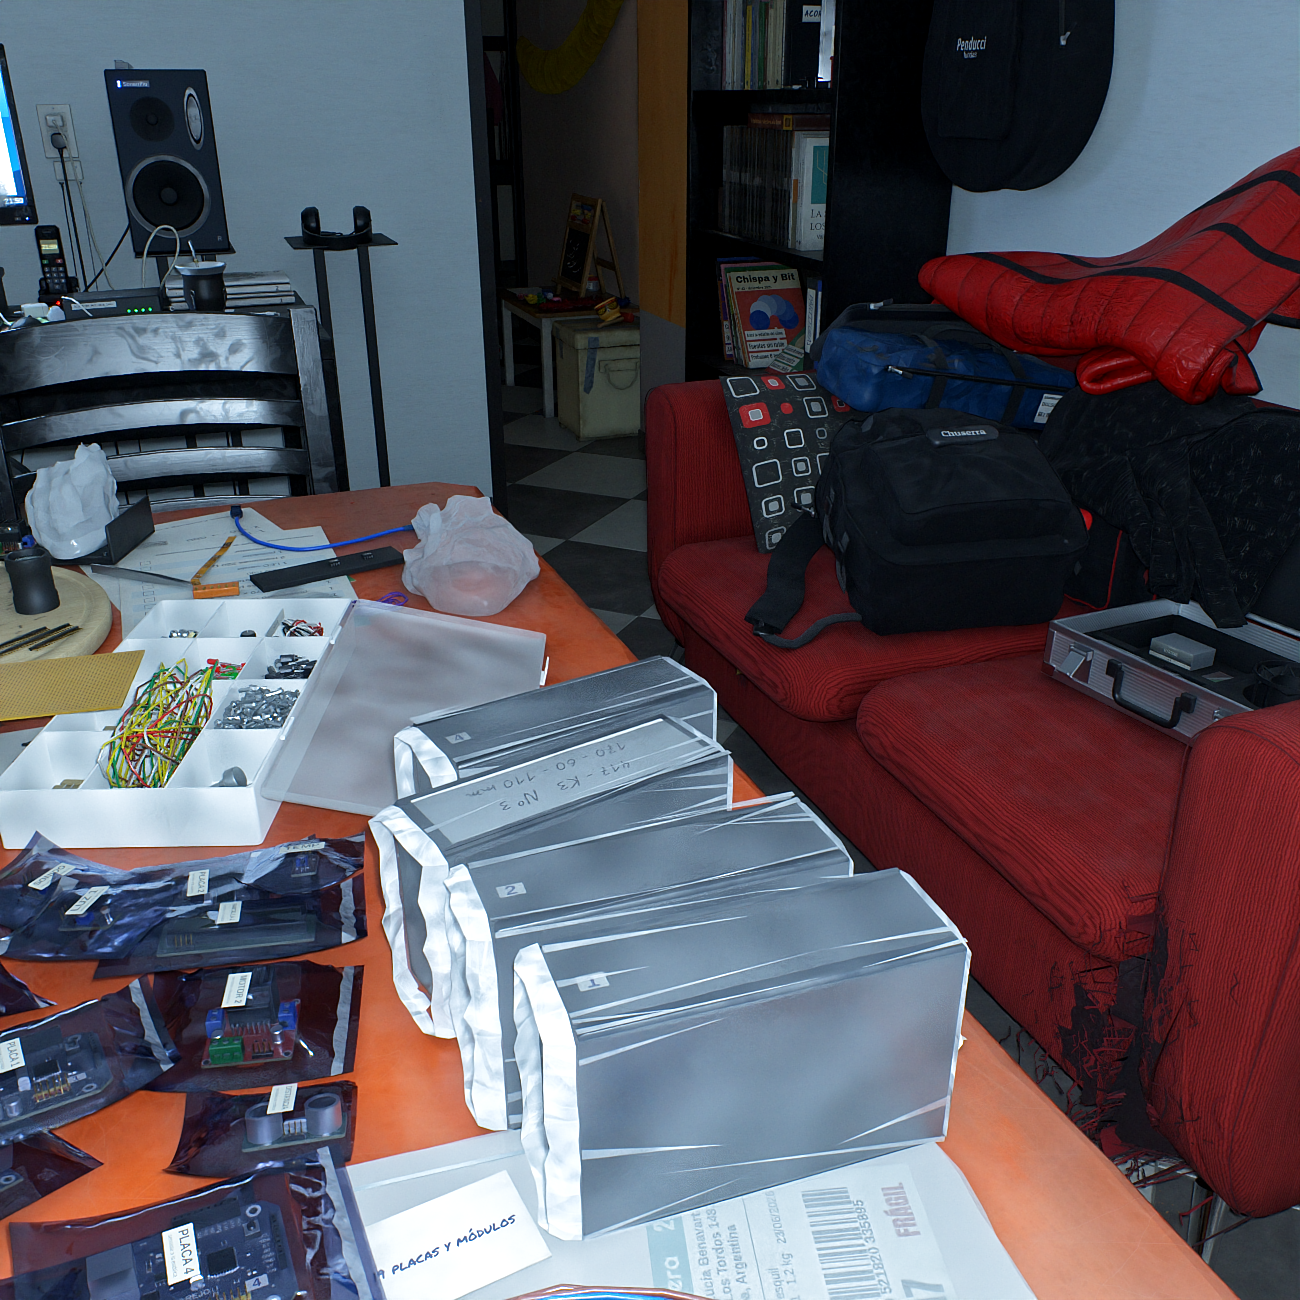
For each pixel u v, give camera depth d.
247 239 3.211
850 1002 0.509
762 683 1.925
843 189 2.755
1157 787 1.465
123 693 0.893
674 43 3.662
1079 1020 1.398
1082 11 2.254
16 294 3.076
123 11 2.928
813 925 0.530
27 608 1.094
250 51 3.050
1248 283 1.841
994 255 2.144
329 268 3.307
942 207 2.857
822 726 1.919
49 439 1.582
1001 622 1.912
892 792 1.735
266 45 3.057
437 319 3.458
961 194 2.833
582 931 0.543
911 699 1.712
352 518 1.405
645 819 0.655
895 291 2.897
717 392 2.315
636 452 4.447
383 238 3.135
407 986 0.666
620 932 0.526
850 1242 0.517
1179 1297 0.495
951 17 2.489
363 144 3.220
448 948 0.603
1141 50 2.260
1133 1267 0.507
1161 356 1.818
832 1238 0.518
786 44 3.038
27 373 1.556
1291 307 1.918
